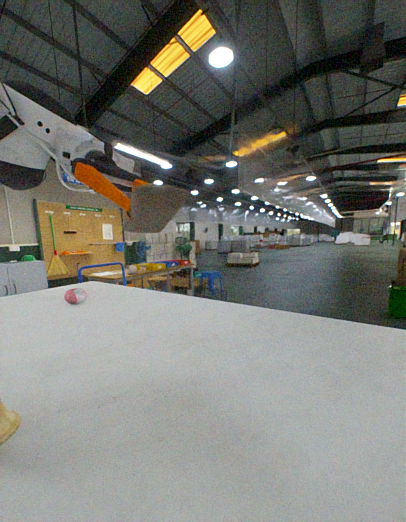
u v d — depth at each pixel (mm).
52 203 3624
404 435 289
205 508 219
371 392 369
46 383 426
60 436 307
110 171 384
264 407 346
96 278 2588
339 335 583
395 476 241
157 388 400
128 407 356
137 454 277
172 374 440
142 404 362
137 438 299
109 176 382
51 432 314
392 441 281
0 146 371
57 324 741
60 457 277
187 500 226
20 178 402
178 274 6990
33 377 447
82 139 399
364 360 463
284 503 220
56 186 3754
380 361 458
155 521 210
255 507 218
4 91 334
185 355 510
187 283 5035
